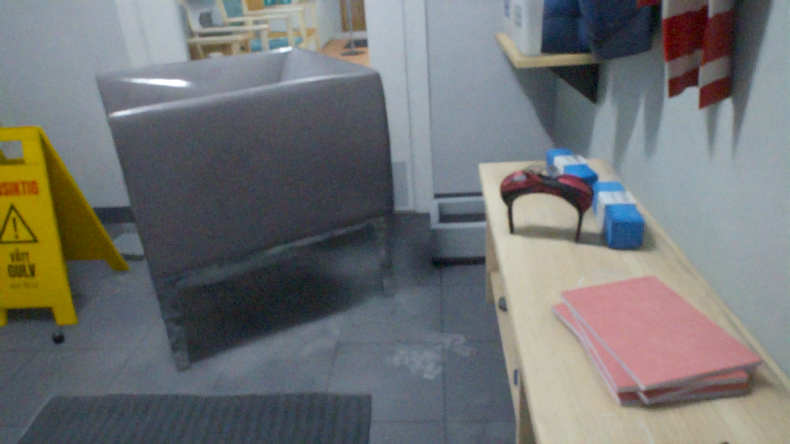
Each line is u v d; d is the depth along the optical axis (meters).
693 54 0.937
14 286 1.807
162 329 1.760
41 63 2.269
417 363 1.530
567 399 0.756
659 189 1.200
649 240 1.136
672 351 0.773
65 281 1.794
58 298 1.802
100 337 1.744
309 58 1.857
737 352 0.763
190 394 1.466
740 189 0.877
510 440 1.270
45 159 1.812
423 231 2.257
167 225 1.401
